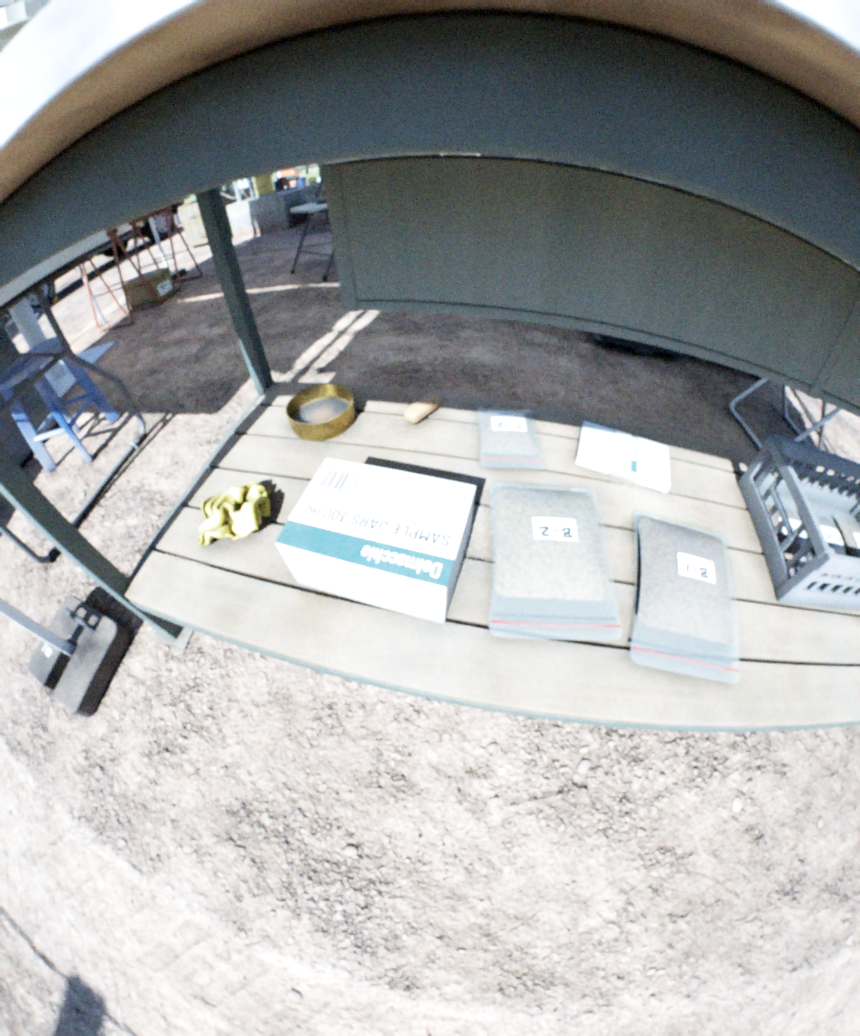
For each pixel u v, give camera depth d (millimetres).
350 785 586
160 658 735
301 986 346
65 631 705
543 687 482
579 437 777
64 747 589
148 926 380
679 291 230
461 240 253
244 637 548
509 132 60
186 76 52
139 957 330
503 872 477
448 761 605
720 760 528
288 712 669
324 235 3100
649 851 457
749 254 181
